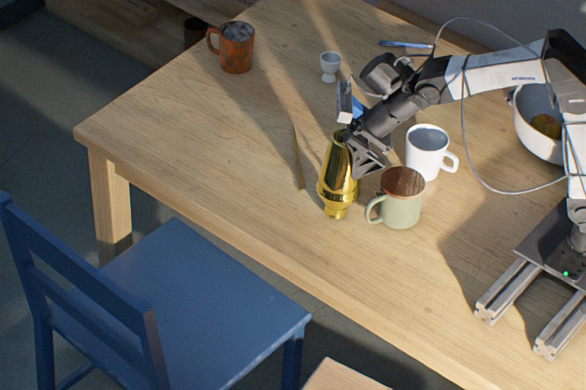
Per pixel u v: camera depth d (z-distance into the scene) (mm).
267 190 2350
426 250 2250
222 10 3490
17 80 3748
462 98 1984
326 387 2371
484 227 2303
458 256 2242
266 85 2596
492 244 2270
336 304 2264
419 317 2126
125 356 2194
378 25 2782
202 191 2340
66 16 3976
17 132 3566
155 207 3358
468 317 2132
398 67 2066
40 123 3601
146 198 3384
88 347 2416
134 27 3852
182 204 2345
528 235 2227
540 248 2203
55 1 3938
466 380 2132
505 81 1988
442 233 2285
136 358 2156
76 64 3823
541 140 2351
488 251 2256
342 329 3062
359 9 2826
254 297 2537
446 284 2188
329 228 2281
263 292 2548
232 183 2361
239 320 2488
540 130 2434
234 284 2561
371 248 2247
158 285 2549
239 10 3448
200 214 2323
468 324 2120
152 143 2437
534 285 2197
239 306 2516
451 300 2160
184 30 3718
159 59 3736
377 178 2392
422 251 2247
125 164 2401
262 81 2605
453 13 3263
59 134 3568
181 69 2623
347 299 2161
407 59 2673
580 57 1962
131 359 2180
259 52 2682
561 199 2372
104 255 2715
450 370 2146
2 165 3456
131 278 2560
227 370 2390
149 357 2091
